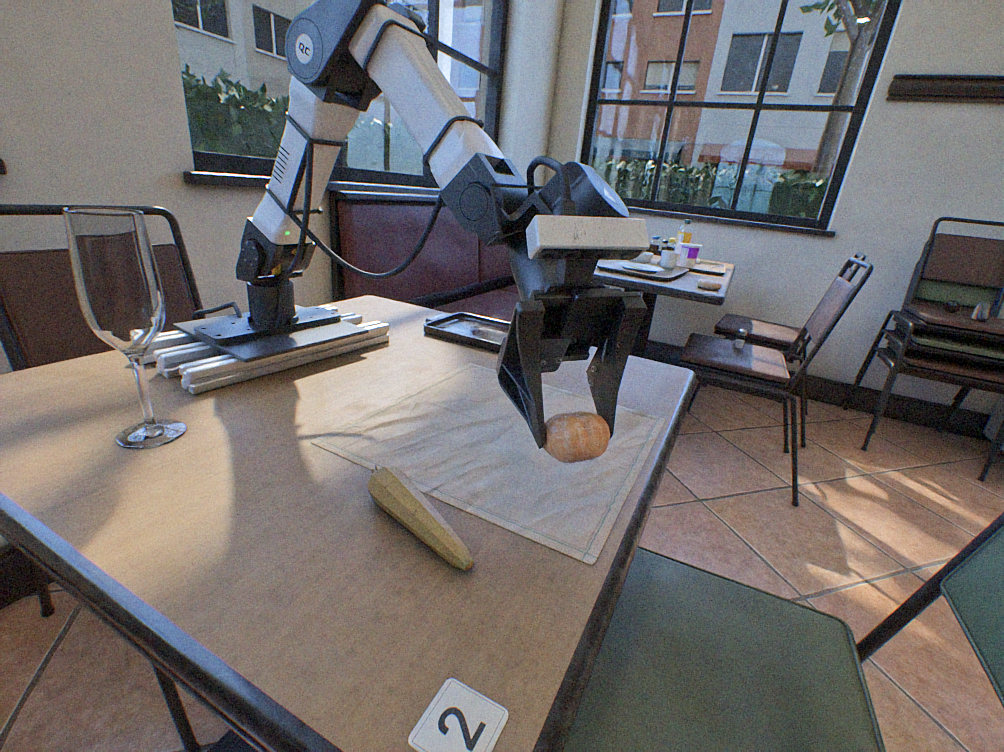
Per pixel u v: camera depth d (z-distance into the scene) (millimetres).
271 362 626
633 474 480
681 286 1648
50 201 947
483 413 576
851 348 2591
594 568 354
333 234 1607
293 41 476
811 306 2619
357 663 265
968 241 2150
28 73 872
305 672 257
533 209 450
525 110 2629
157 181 1109
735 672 554
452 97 455
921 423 2529
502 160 473
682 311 2943
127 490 381
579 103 2849
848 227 2437
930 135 2193
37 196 928
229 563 323
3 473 385
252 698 242
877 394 2586
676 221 2804
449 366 714
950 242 2177
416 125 461
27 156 900
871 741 497
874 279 2452
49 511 351
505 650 283
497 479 449
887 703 1021
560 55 2815
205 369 550
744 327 2250
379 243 1737
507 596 321
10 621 997
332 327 720
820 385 2697
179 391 552
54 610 1027
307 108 510
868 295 2485
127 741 816
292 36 474
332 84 489
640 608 624
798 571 1384
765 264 2660
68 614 1028
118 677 915
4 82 846
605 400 411
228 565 321
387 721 238
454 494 421
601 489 450
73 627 1001
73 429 456
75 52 924
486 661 275
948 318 1931
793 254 2584
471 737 234
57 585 1093
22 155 894
